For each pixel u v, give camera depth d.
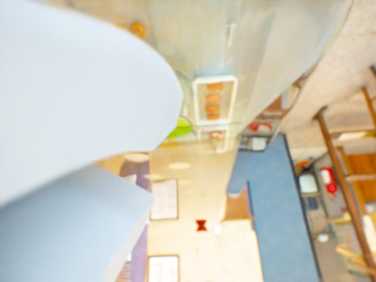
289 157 2.781
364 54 1.749
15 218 0.059
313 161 4.161
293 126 2.820
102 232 0.062
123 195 0.082
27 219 0.060
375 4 1.372
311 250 2.341
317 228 4.265
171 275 2.229
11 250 0.051
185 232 2.396
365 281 3.035
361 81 2.055
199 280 2.197
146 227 0.565
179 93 0.067
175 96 0.063
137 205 0.078
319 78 1.989
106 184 0.085
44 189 0.070
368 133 2.367
